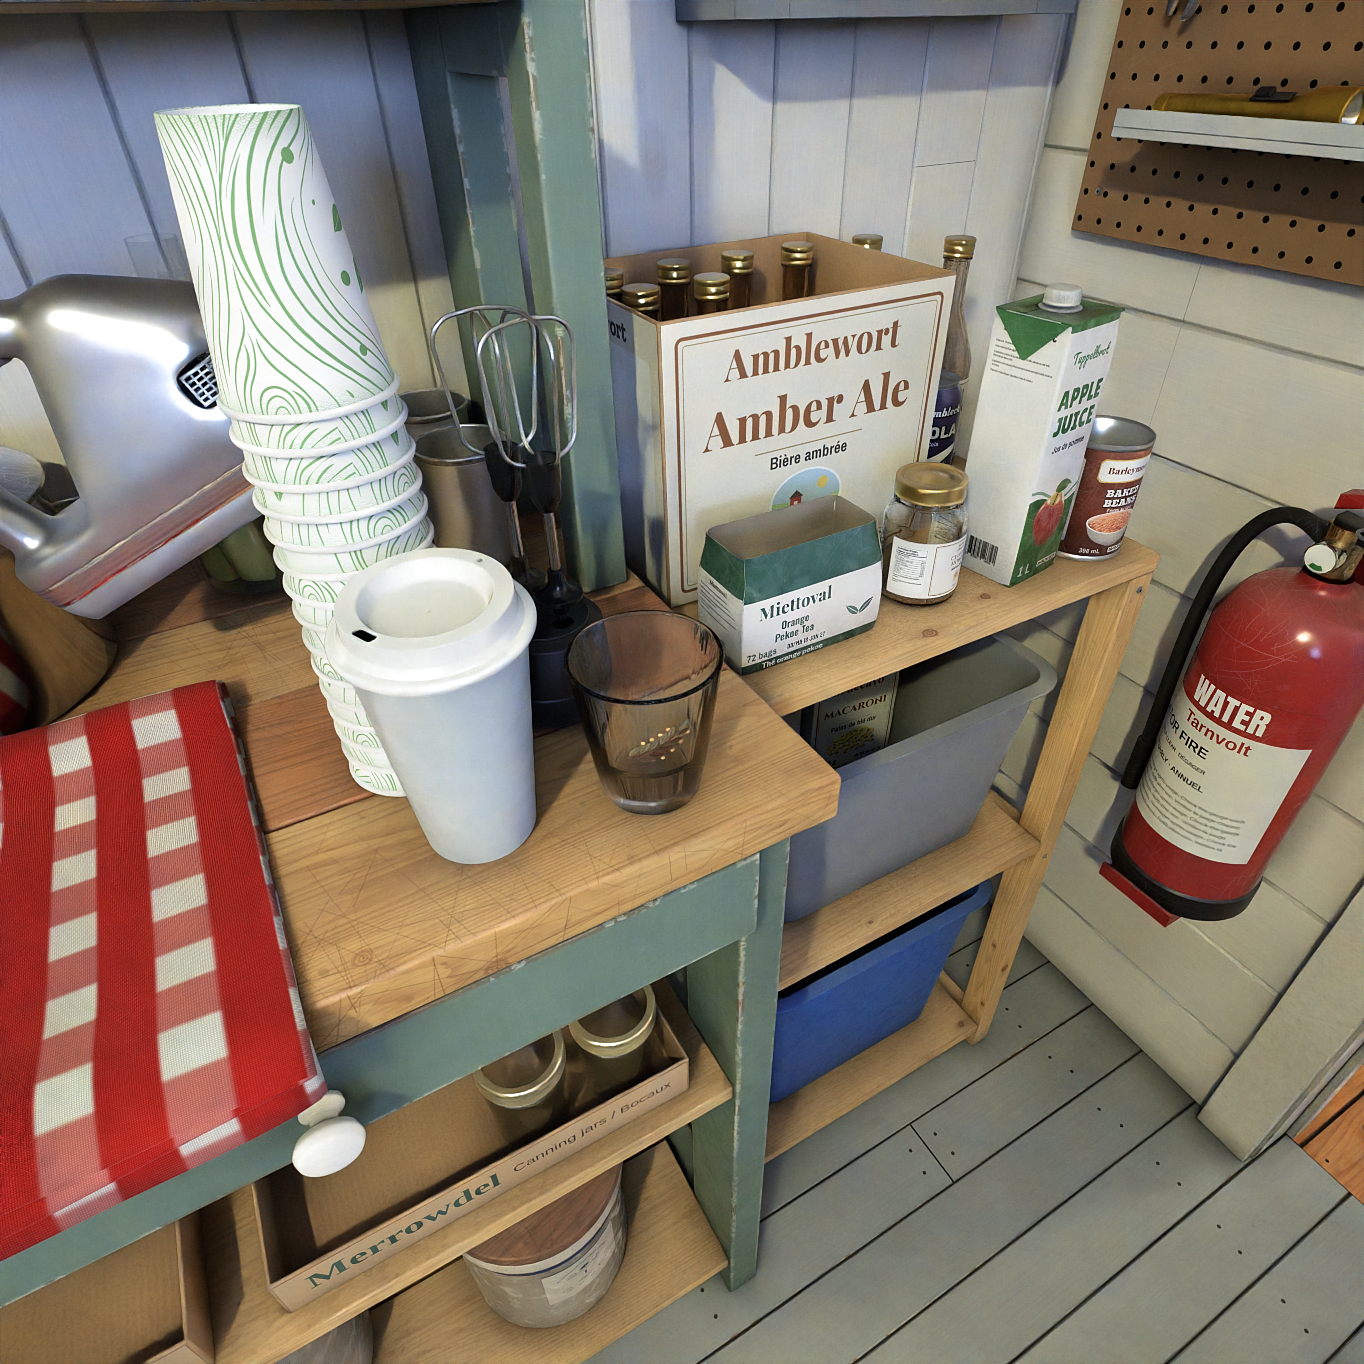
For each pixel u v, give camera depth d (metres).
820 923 0.934
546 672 0.513
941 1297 1.052
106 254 0.619
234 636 0.643
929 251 0.973
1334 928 0.944
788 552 0.621
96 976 0.404
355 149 0.659
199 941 0.418
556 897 0.446
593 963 0.507
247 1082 0.363
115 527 0.489
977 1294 1.051
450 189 0.658
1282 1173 1.155
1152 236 0.877
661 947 0.534
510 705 0.399
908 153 0.894
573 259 0.539
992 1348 1.008
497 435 0.436
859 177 0.881
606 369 0.589
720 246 0.803
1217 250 0.828
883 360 0.707
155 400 0.460
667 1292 0.972
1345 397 0.792
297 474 0.383
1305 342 0.806
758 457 0.696
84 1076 0.359
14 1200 0.329
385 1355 0.930
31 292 0.436
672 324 0.597
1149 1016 1.256
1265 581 0.787
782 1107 1.175
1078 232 0.970
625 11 0.699
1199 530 0.955
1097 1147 1.185
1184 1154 1.176
